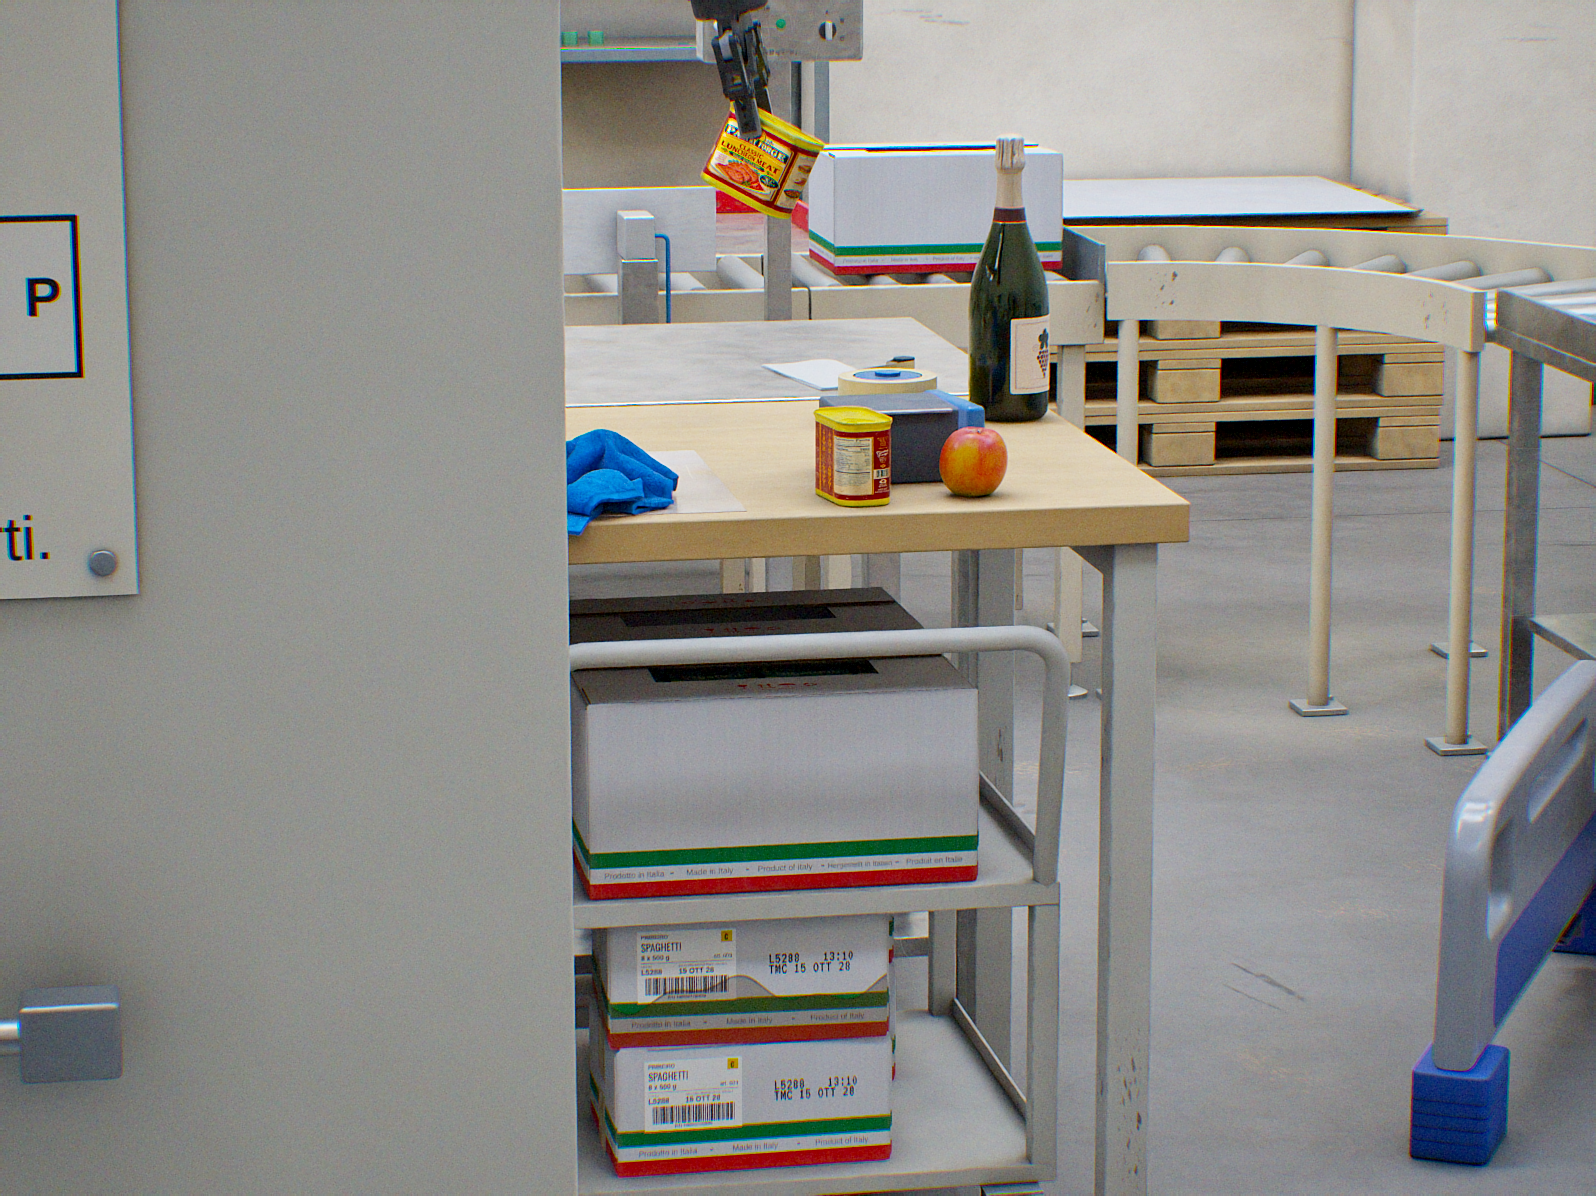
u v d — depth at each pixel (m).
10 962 1.190
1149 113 9.491
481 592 1.192
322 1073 1.214
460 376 1.178
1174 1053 4.828
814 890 3.922
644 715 3.858
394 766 1.198
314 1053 1.212
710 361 4.742
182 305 1.160
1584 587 7.605
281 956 1.204
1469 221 9.191
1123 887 3.893
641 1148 3.970
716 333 4.982
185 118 1.149
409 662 1.193
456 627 1.193
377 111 1.158
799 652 3.735
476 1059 1.222
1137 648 3.846
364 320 1.170
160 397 1.164
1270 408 8.832
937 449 3.910
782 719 3.883
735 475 3.962
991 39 9.389
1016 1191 3.990
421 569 1.188
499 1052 1.222
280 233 1.160
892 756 3.910
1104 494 3.851
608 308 6.420
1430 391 8.889
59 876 1.188
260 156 1.155
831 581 6.589
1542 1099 4.652
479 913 1.212
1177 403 8.797
